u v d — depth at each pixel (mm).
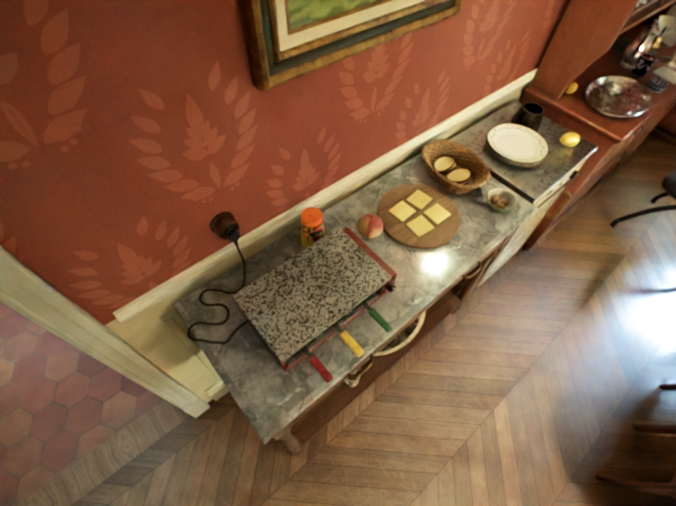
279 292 953
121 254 830
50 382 1748
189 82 676
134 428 1653
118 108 622
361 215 1256
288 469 1591
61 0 480
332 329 982
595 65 1889
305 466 1600
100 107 602
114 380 1769
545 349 1957
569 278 2224
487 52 1324
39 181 613
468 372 1870
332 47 809
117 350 1008
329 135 1047
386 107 1139
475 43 1232
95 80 572
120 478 1540
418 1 894
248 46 697
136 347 1090
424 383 1830
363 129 1136
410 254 1172
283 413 887
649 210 2223
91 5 507
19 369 1775
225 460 1599
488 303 2102
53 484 1513
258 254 1147
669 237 2448
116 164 685
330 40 786
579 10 1432
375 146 1245
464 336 1981
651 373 1905
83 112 590
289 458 1615
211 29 639
